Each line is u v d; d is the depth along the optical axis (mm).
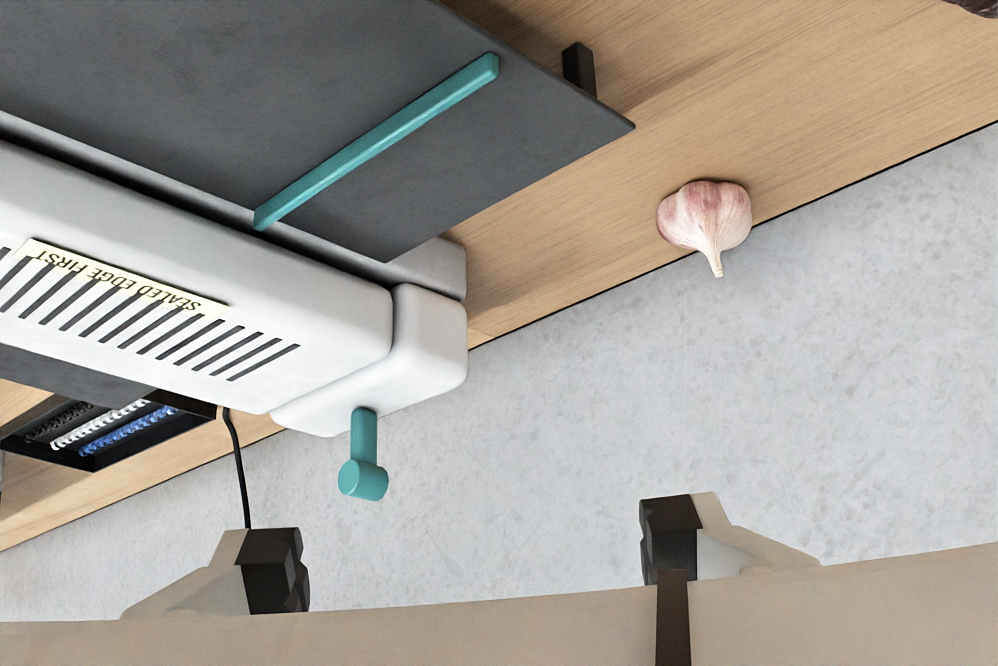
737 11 491
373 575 855
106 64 438
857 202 629
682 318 703
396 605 825
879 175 623
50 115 468
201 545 1060
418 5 417
